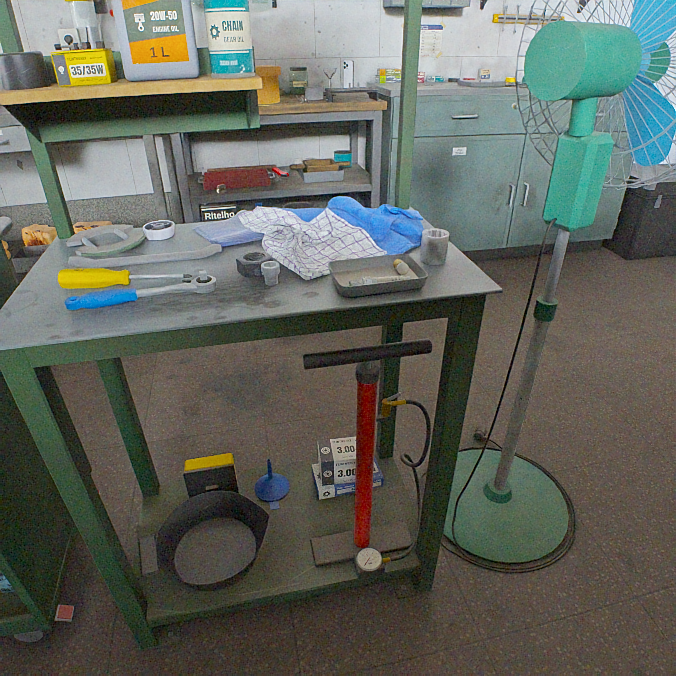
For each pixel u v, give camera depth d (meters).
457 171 2.373
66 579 1.152
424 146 2.273
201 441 1.557
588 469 1.436
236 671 0.982
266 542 1.110
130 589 0.897
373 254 0.769
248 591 1.010
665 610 1.067
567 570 1.163
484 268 2.659
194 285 0.677
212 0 0.649
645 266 2.678
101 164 2.430
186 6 0.655
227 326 0.641
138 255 0.804
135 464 1.160
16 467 0.889
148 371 1.882
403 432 1.584
